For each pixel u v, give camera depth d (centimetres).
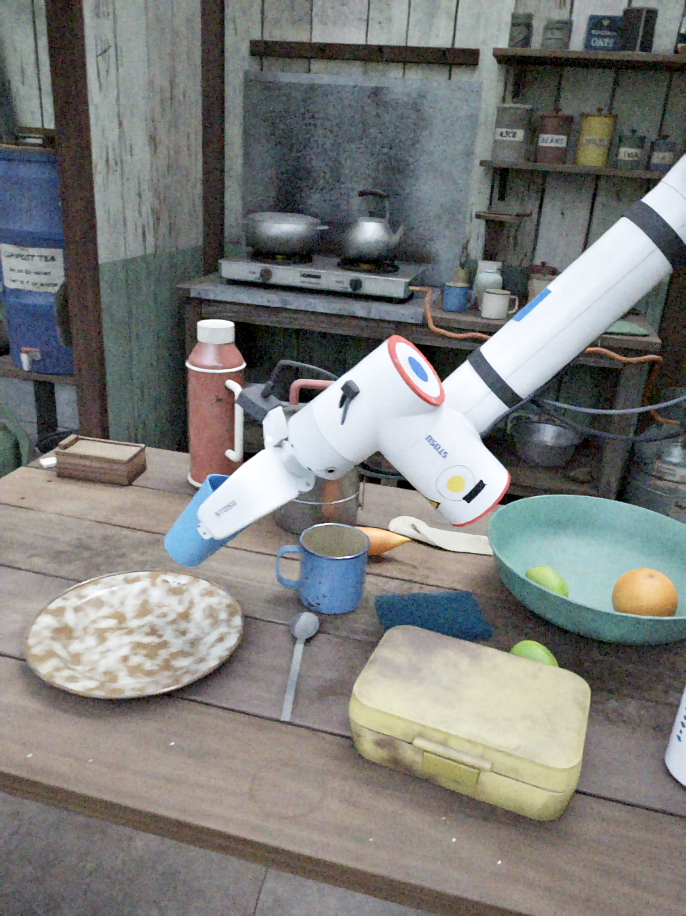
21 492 114.1
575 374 284.2
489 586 97.8
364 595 93.8
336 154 276.2
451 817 63.0
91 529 104.9
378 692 66.0
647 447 254.4
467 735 62.5
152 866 137.1
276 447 75.5
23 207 254.2
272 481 70.0
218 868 137.7
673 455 247.7
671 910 56.3
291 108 274.3
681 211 70.4
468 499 70.2
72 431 271.2
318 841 59.9
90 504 111.9
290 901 132.6
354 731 67.4
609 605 94.7
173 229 258.4
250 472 68.5
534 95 253.7
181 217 262.9
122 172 222.2
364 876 58.1
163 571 91.7
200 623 85.5
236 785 64.6
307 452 70.6
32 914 127.3
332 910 131.5
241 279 255.9
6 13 288.2
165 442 277.9
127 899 130.9
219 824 60.8
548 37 229.8
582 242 266.7
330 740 70.3
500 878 57.9
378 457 259.5
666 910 56.3
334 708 74.4
